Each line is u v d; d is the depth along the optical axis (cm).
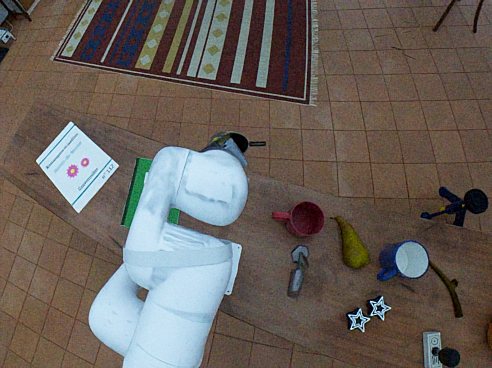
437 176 96.6
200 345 20.8
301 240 55.3
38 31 331.6
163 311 22.9
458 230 36.9
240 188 26.8
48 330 135.5
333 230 52.9
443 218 84.8
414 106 121.8
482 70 106.2
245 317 50.1
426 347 27.1
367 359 32.7
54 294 149.3
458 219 77.2
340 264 47.7
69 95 249.6
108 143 97.1
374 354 32.6
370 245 46.6
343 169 125.8
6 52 331.1
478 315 24.6
